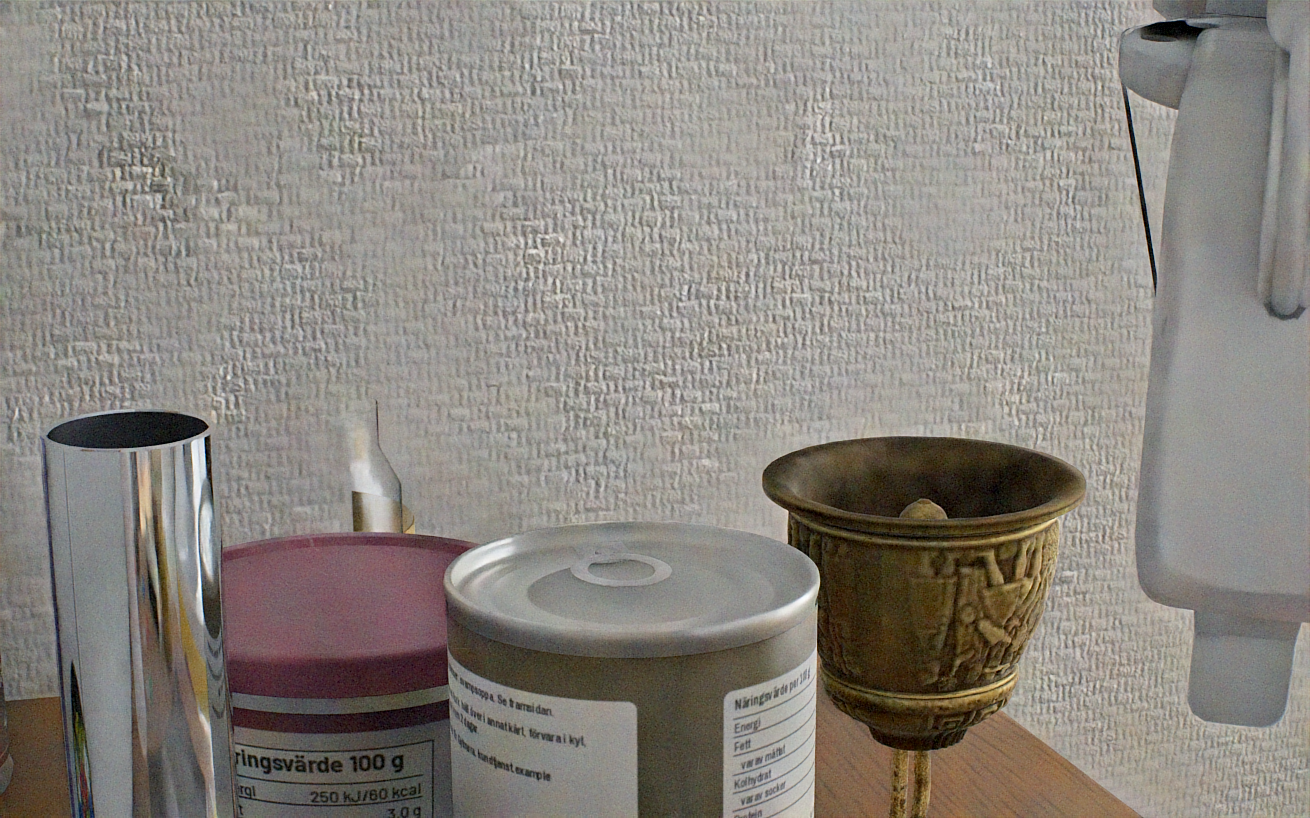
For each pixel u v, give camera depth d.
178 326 0.731
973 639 0.553
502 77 0.746
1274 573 0.319
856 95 0.785
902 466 0.605
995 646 0.558
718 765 0.443
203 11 0.712
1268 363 0.313
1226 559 0.321
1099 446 0.843
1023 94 0.804
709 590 0.468
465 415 0.766
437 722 0.509
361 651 0.497
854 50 0.781
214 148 0.722
